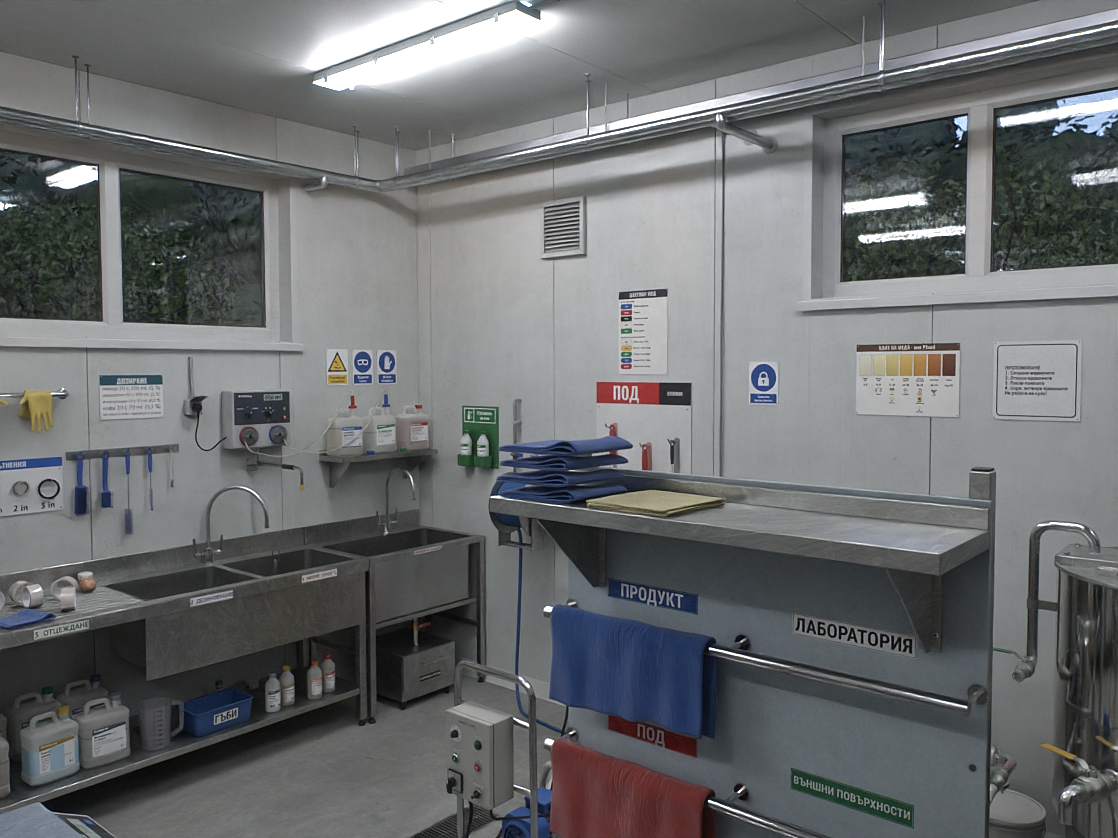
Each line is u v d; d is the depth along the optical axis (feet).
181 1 10.797
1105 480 10.565
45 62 12.911
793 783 4.857
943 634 4.319
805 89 11.226
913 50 11.803
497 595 17.174
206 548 14.788
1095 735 8.583
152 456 14.259
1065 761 9.022
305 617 14.265
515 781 13.172
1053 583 10.962
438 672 16.434
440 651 16.459
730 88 13.560
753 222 13.394
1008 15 11.053
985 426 11.400
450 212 17.626
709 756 5.196
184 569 14.394
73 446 13.349
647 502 4.784
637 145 14.697
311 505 16.546
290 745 14.451
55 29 11.676
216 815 12.189
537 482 5.081
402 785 13.054
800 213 12.907
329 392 16.777
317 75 13.344
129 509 13.910
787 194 13.026
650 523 4.528
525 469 16.580
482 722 9.178
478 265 17.178
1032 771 11.193
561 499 5.027
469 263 17.335
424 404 18.334
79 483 13.355
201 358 14.838
